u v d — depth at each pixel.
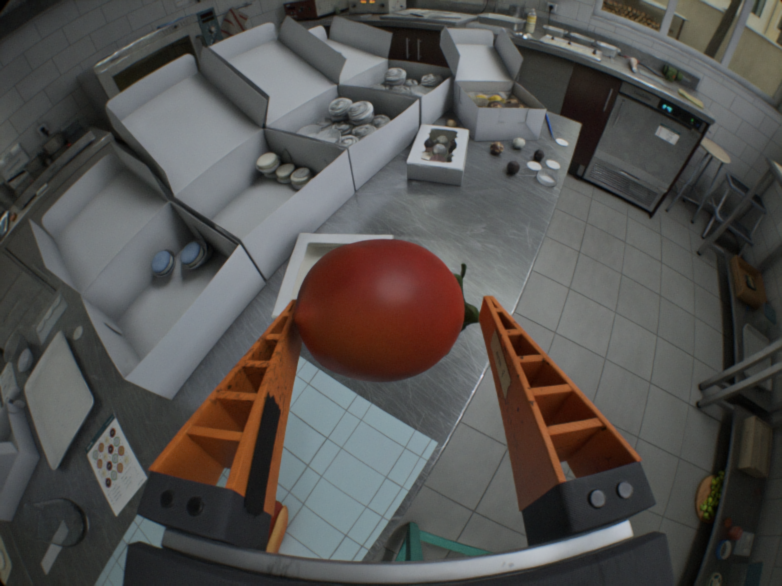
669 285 1.485
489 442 1.150
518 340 0.101
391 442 0.367
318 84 0.689
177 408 0.392
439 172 0.598
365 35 0.782
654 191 1.644
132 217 0.471
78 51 0.958
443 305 0.102
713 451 0.953
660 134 1.336
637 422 1.112
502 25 1.564
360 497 0.331
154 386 0.358
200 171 0.529
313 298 0.094
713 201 1.629
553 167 0.647
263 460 0.072
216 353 0.441
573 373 1.272
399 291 0.093
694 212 1.840
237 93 0.541
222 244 0.472
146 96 0.465
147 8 1.171
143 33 1.274
